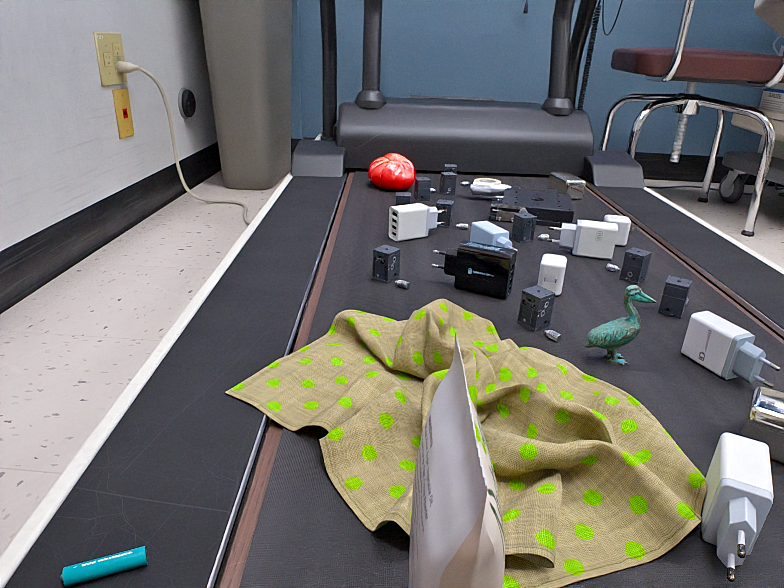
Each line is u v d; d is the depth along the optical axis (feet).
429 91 6.718
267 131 5.617
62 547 1.060
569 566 1.073
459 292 2.253
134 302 3.346
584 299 2.229
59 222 3.683
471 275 2.220
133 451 1.317
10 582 0.985
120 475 1.244
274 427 1.460
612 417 1.464
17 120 3.234
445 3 6.309
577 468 1.264
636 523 1.152
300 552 1.092
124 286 3.551
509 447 1.264
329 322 1.983
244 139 5.598
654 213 3.379
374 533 1.141
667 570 1.074
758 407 1.362
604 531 1.155
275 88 5.675
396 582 1.037
